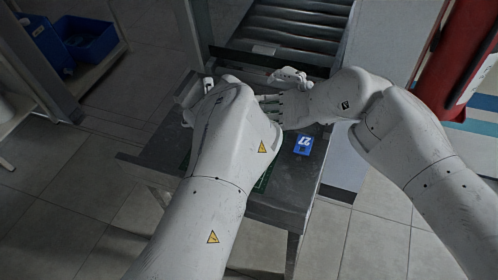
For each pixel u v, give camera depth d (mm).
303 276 1189
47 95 1536
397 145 403
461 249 336
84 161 1557
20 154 1602
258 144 380
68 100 1640
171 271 265
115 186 1463
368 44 740
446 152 379
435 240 1247
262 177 743
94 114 1747
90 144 1620
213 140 354
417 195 381
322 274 1190
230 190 329
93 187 1466
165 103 1773
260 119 400
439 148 380
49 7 2461
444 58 735
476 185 349
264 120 408
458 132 1210
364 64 786
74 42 2012
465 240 331
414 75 831
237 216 329
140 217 1364
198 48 931
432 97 816
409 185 391
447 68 741
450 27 695
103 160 1556
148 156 799
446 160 372
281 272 1201
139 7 2401
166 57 2021
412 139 390
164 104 1769
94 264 1252
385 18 678
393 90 423
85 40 2019
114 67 1985
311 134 817
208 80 599
